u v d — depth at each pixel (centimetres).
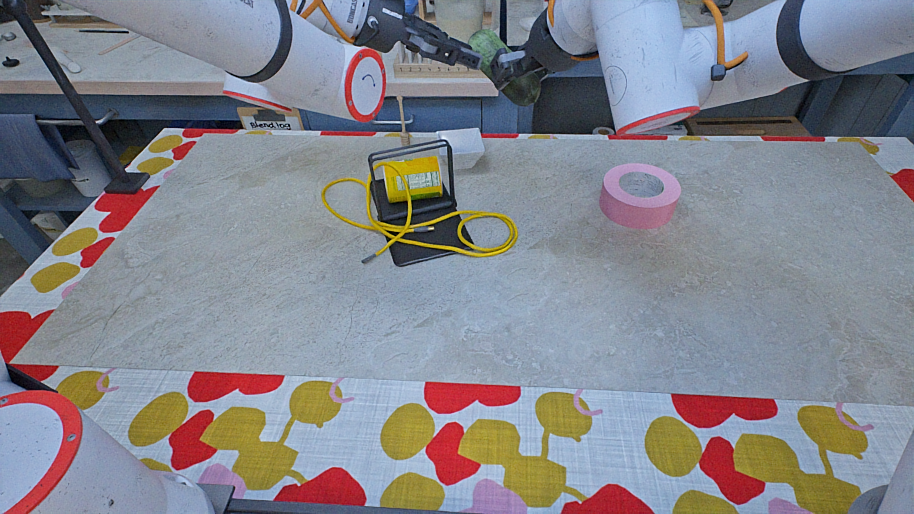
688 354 68.9
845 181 95.3
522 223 89.2
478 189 96.7
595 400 64.5
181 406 65.5
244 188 98.8
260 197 96.6
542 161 102.9
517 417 63.1
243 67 43.3
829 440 60.1
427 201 94.0
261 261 84.1
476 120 124.0
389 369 68.4
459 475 58.2
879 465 58.0
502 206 92.8
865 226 86.3
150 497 43.8
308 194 96.9
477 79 114.4
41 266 84.8
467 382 66.6
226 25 38.7
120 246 87.6
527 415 63.3
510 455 59.7
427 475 58.3
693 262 81.3
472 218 89.3
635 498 55.9
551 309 75.1
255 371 68.7
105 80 118.6
